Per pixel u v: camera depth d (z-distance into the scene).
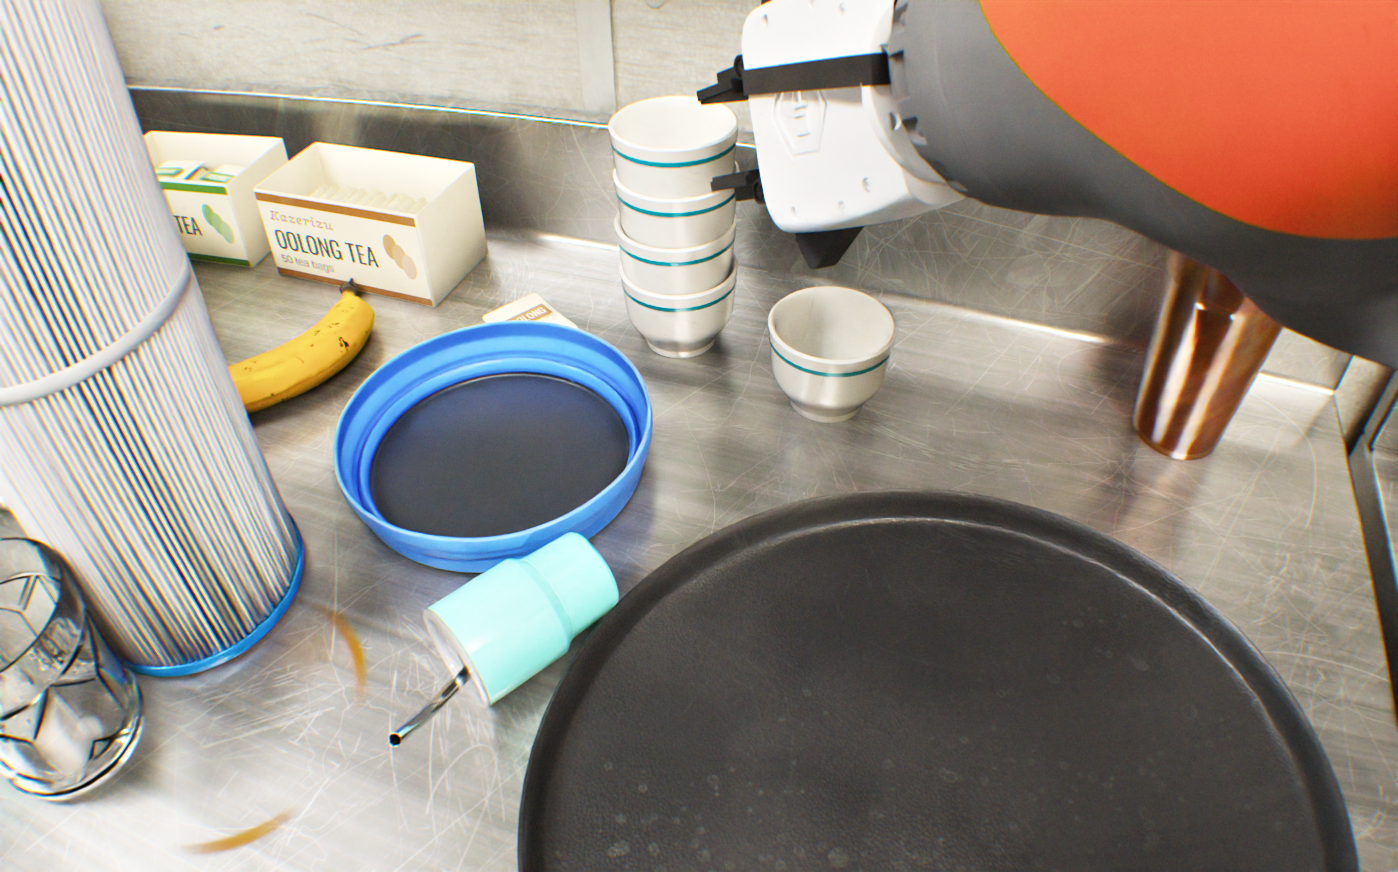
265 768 0.413
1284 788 0.391
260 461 0.458
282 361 0.575
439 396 0.598
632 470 0.509
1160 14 0.192
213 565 0.424
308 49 0.727
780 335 0.582
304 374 0.582
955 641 0.459
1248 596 0.478
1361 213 0.195
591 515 0.492
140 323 0.348
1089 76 0.221
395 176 0.703
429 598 0.487
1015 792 0.399
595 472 0.547
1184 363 0.619
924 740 0.420
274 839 0.388
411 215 0.622
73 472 0.355
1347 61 0.166
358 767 0.416
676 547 0.511
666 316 0.588
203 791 0.403
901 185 0.353
